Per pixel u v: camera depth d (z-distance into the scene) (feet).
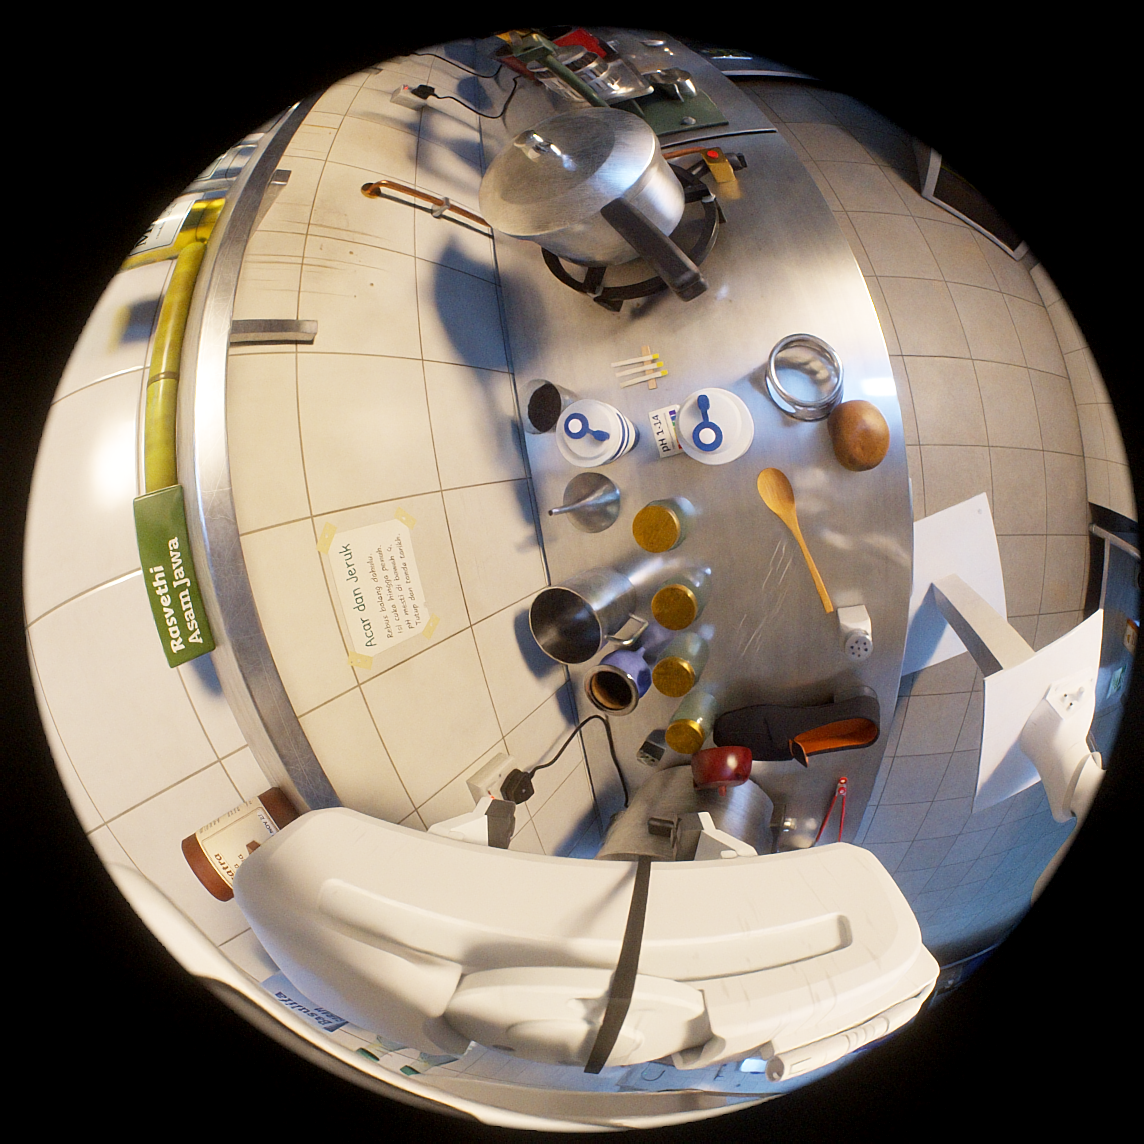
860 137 1.385
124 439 0.524
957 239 1.562
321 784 0.514
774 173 1.045
